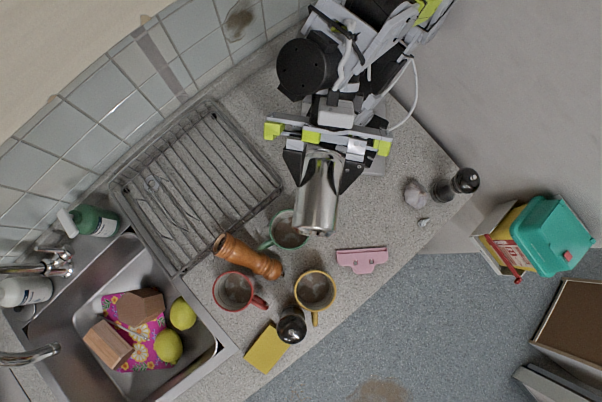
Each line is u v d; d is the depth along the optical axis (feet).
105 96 1.601
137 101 1.842
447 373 4.828
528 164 1.729
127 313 2.316
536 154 1.620
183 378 2.112
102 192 2.244
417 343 4.924
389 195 2.313
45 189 1.777
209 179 2.294
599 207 1.446
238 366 2.129
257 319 2.182
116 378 2.603
